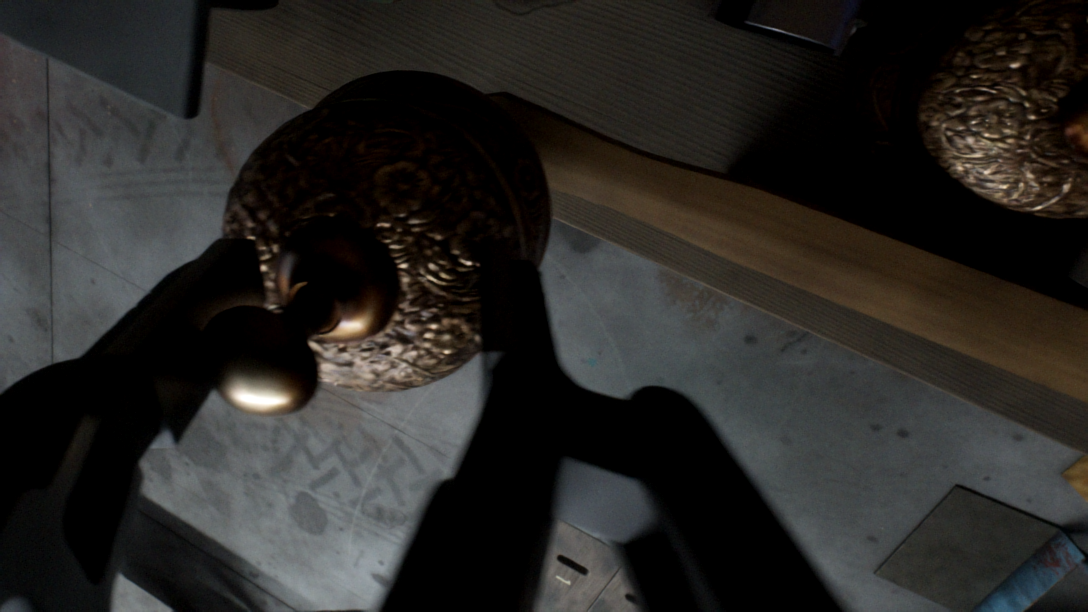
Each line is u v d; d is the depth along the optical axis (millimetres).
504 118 153
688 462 56
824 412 1149
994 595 1144
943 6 182
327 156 111
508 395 64
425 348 117
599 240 1186
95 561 60
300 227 112
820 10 161
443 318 113
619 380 1284
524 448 57
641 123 243
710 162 239
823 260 175
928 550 1169
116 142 1562
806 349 1118
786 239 177
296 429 1720
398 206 108
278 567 2008
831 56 212
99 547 62
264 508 1915
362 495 1721
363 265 108
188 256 1620
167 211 1587
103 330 1878
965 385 236
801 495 1229
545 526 51
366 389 127
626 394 1290
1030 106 150
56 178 1697
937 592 1194
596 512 63
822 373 1124
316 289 102
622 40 235
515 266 101
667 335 1207
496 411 62
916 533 1165
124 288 1766
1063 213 162
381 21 267
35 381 63
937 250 170
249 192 116
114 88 107
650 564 62
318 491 1786
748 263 185
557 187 195
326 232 109
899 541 1190
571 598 1573
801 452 1196
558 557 1549
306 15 279
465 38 256
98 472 65
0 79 1632
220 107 1400
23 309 1994
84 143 1605
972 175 166
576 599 1568
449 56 262
